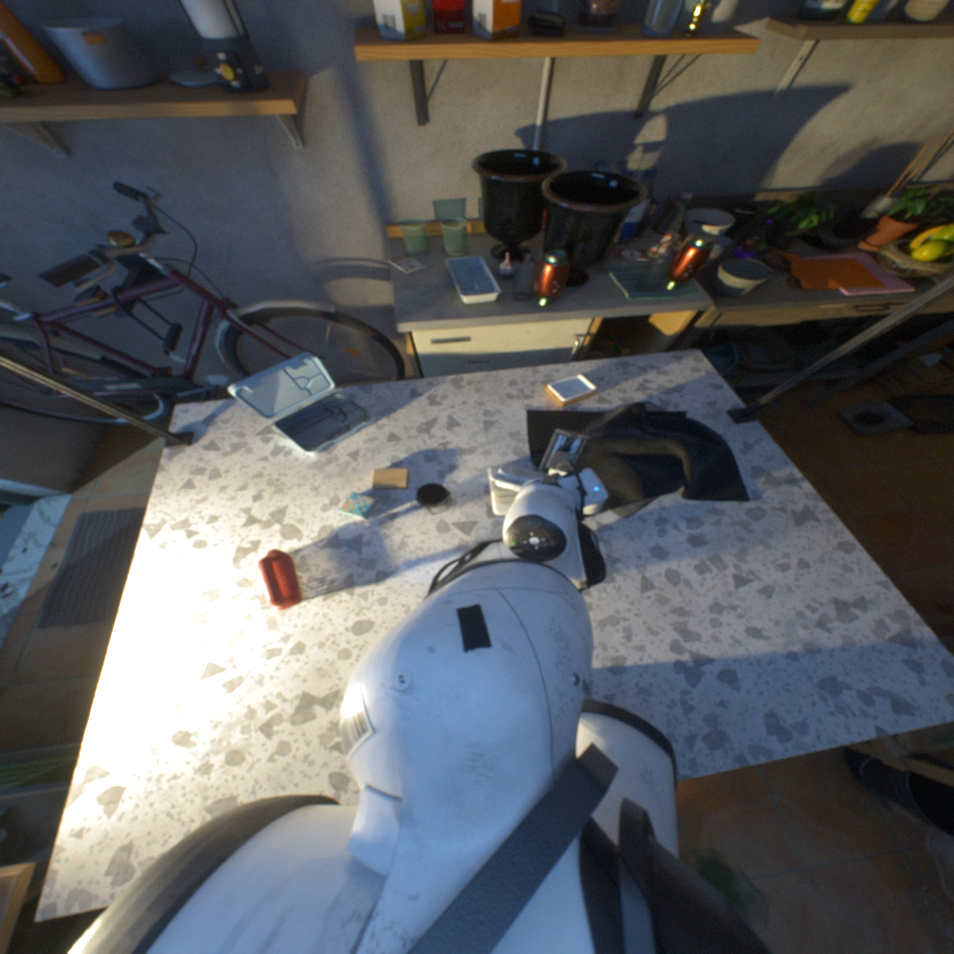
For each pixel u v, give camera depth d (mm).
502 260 1059
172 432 847
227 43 609
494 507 758
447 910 80
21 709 1168
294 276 1254
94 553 1436
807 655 641
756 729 584
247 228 1077
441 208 1087
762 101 919
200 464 845
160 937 93
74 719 1155
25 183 908
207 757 561
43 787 790
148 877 110
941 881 977
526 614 160
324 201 1029
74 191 936
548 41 662
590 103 881
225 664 628
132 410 1837
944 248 991
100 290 959
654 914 78
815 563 729
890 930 930
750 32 793
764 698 606
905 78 906
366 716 118
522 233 952
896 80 907
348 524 768
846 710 598
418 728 109
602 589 700
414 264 1037
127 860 501
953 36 741
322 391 909
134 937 93
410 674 120
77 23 650
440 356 1080
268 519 773
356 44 639
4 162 863
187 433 879
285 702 599
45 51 668
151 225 789
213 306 1024
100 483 1611
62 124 810
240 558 727
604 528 767
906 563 1442
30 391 1490
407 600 686
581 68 818
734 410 929
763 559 733
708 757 564
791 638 656
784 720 590
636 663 633
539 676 129
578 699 144
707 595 695
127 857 502
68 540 1471
